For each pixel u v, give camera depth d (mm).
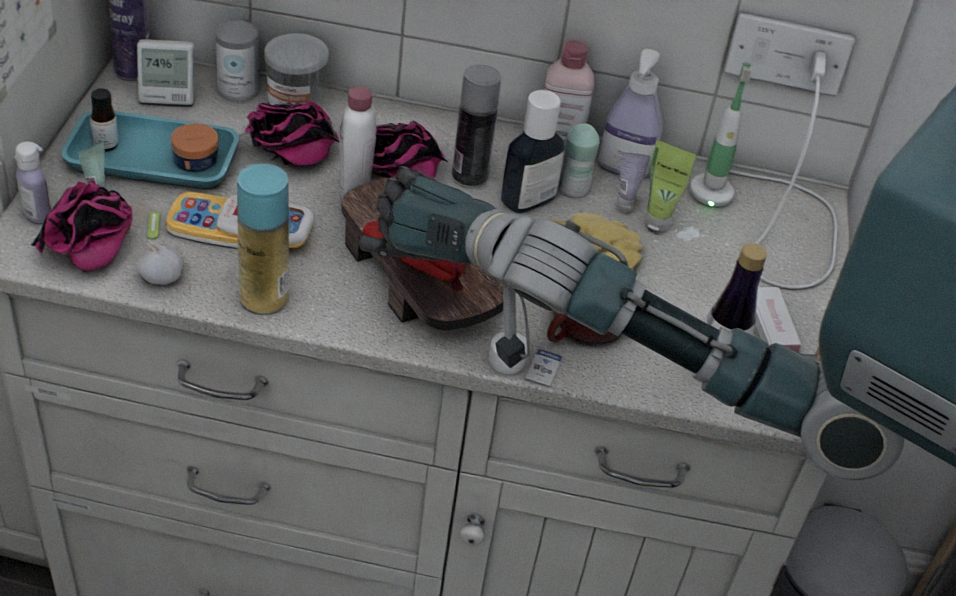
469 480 1571
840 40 1563
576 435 1495
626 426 1470
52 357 1564
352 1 1658
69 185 1554
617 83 1675
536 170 1563
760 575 1603
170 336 1500
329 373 1495
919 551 2209
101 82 1709
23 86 1499
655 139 1636
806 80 1610
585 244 1214
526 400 1419
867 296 867
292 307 1448
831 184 1718
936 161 831
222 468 1653
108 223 1436
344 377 1495
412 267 1438
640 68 1557
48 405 1630
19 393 1613
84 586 1915
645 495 1536
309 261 1504
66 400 1605
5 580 2114
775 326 1492
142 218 1526
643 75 1554
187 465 1662
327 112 1712
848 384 935
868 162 1698
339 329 1432
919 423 912
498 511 1614
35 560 2135
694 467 1498
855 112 1641
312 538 1710
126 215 1445
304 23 1693
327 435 1560
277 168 1352
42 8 1503
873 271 853
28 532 2000
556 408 1460
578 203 1633
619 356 1450
